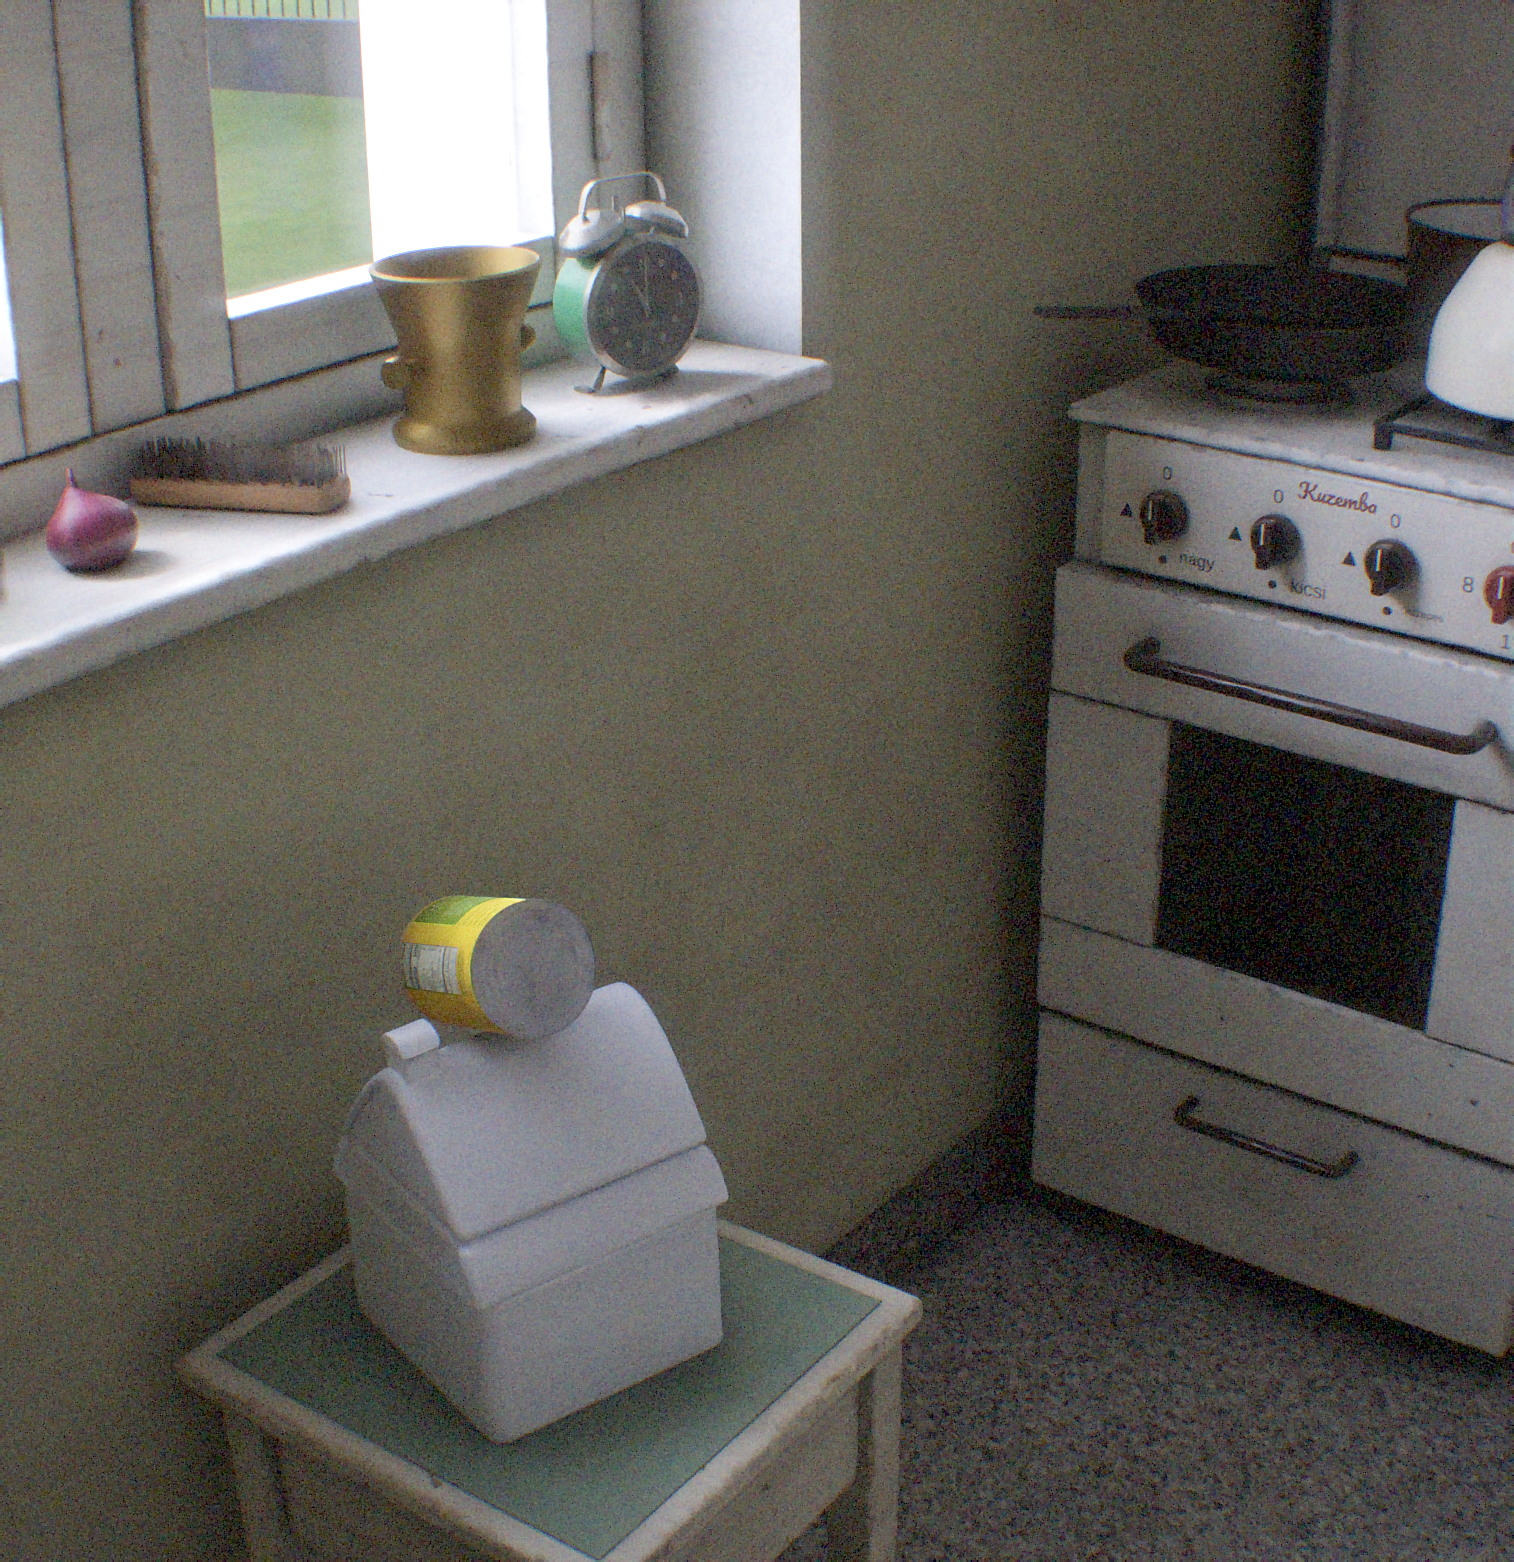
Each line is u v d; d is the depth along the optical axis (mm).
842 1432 1413
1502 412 1704
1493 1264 1900
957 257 1797
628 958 1681
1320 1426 1946
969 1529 1843
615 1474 1252
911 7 1660
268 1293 1452
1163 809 1947
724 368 1624
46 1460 1324
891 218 1710
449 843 1488
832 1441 1405
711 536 1632
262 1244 1437
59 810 1218
